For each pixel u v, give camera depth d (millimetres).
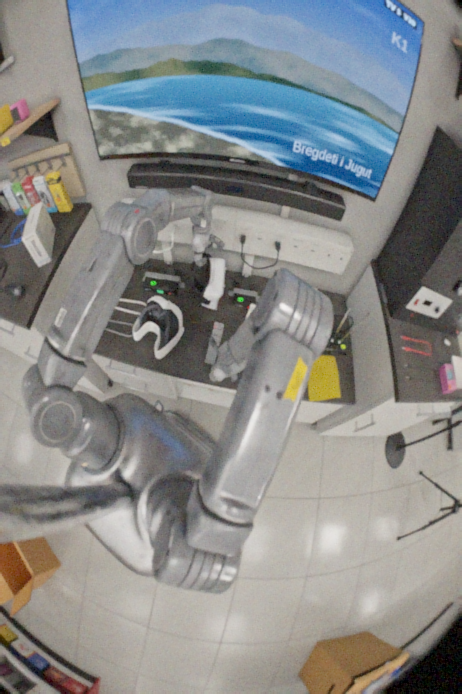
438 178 353
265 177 668
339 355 877
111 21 325
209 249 819
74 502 211
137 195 888
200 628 697
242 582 844
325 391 810
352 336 939
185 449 483
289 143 514
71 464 465
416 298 547
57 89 543
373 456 1080
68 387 361
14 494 126
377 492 957
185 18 322
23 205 856
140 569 350
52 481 1116
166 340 872
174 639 652
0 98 516
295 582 795
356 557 778
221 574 211
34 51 405
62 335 348
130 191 878
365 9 164
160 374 994
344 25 227
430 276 461
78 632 589
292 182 658
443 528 559
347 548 829
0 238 913
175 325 885
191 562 214
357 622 485
